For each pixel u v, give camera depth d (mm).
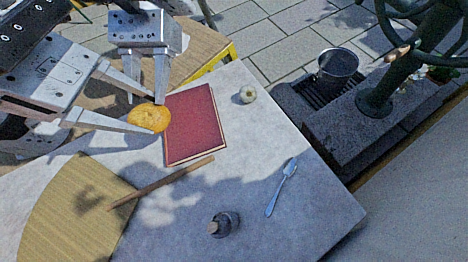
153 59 776
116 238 332
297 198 360
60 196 376
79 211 359
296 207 353
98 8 2297
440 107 1415
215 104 473
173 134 414
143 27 330
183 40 784
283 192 367
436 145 520
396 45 663
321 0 2167
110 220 347
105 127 284
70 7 227
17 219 364
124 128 301
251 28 1973
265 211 350
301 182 374
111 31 333
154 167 403
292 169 385
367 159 1243
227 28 1991
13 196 386
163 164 406
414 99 1112
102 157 420
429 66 1334
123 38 332
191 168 378
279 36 1890
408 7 658
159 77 350
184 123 426
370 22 1934
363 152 1267
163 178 373
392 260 209
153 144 430
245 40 1883
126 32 331
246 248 325
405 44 610
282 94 1367
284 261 314
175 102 456
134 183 388
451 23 575
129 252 330
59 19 214
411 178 417
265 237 332
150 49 355
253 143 420
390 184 493
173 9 372
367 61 1488
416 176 405
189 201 366
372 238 290
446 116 853
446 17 564
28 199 382
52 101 225
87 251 326
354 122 1055
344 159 955
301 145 413
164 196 373
